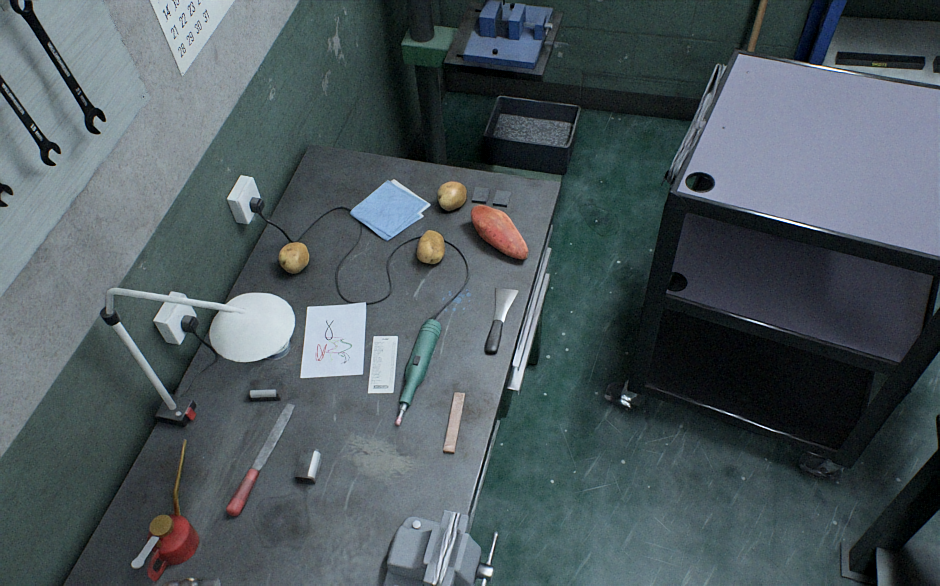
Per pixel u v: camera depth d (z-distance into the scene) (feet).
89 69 4.999
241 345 4.841
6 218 4.590
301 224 7.496
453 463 6.024
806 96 7.094
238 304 4.940
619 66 11.609
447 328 6.730
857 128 6.836
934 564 7.567
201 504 5.961
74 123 4.951
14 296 4.819
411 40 9.239
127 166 5.556
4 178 4.531
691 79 11.485
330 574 5.609
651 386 8.743
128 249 5.720
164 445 6.256
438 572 5.155
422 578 5.425
